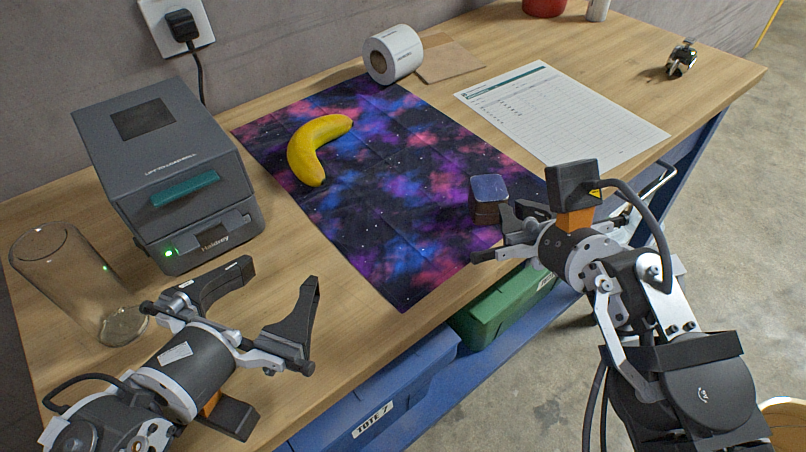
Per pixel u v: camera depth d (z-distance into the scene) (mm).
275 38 786
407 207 628
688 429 291
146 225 485
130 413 307
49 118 643
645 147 698
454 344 982
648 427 344
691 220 1818
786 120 2228
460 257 568
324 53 864
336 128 710
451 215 615
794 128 2185
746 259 1684
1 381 834
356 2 845
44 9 572
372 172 678
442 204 629
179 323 398
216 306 532
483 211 581
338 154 709
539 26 975
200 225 527
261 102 813
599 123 742
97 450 285
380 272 556
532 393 1378
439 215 616
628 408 347
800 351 1441
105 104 557
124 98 565
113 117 537
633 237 1214
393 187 655
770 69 2538
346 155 707
